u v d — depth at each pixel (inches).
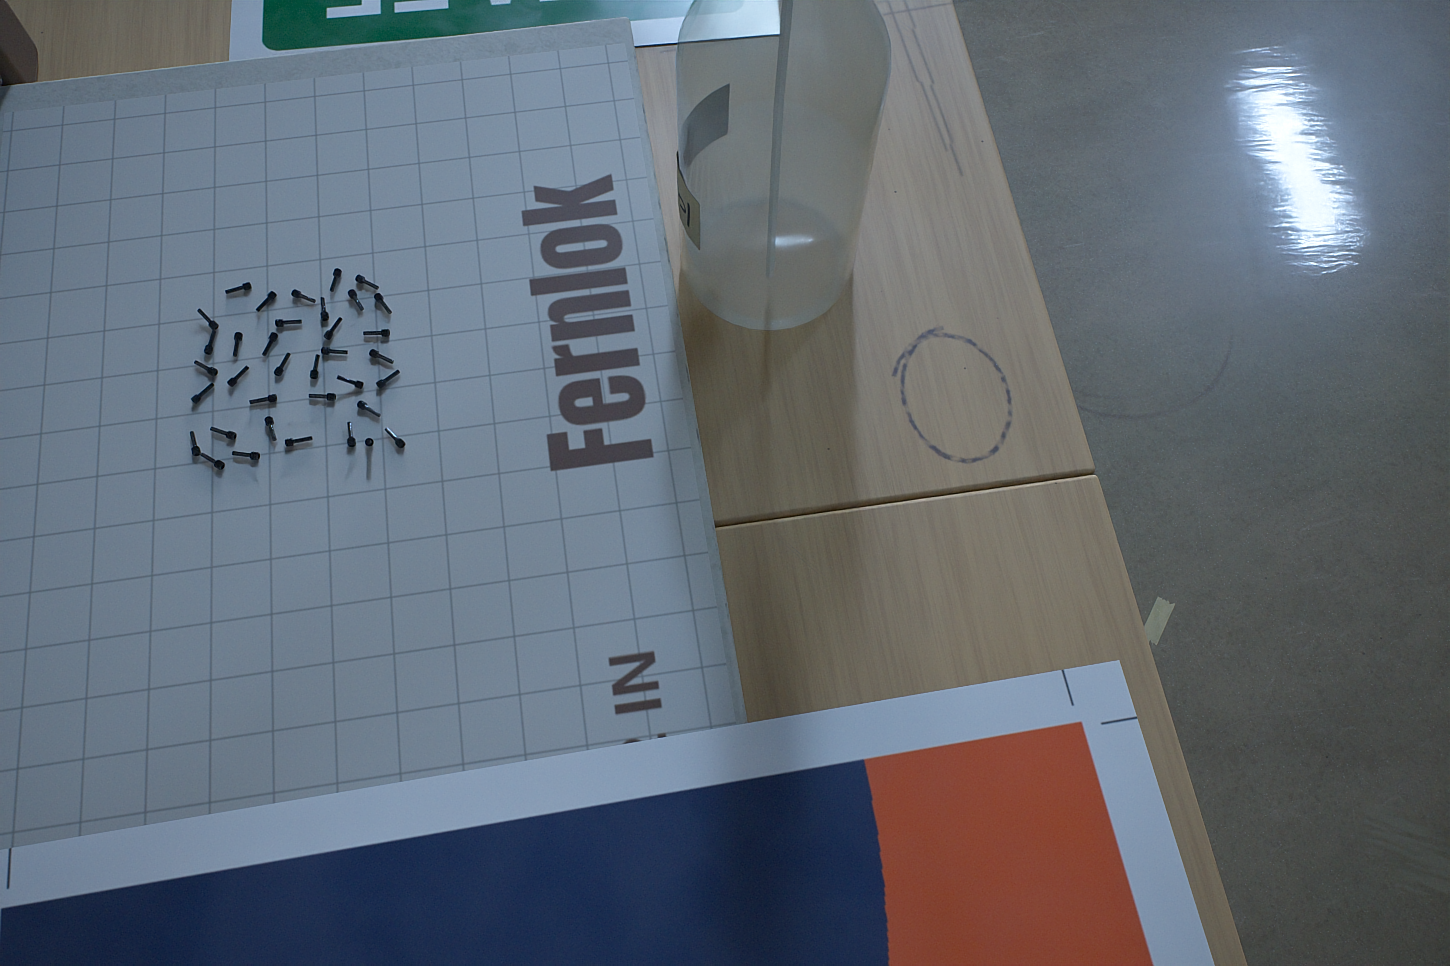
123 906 19.10
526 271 23.82
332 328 23.14
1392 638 58.94
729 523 22.85
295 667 20.65
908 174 26.00
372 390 22.76
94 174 24.65
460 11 27.64
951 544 22.66
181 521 21.69
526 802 19.78
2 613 20.99
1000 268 25.08
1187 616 59.30
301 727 20.25
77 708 20.35
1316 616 59.35
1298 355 65.12
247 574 21.30
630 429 22.48
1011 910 19.18
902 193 25.80
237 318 23.35
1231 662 58.40
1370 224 68.51
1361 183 69.63
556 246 24.06
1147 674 21.71
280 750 20.10
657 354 23.11
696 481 22.08
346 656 20.74
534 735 20.23
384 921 19.04
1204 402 63.95
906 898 19.24
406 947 18.89
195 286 23.63
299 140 25.03
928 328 24.50
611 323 23.37
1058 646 21.90
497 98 25.51
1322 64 73.07
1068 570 22.48
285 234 24.12
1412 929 53.67
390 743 20.16
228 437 22.25
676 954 18.89
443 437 22.39
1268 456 62.74
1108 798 19.88
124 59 27.06
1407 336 65.64
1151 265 67.31
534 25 27.50
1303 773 56.34
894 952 18.92
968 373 24.10
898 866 19.43
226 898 19.16
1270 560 60.48
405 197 24.49
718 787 19.90
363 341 23.17
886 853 19.51
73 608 21.03
